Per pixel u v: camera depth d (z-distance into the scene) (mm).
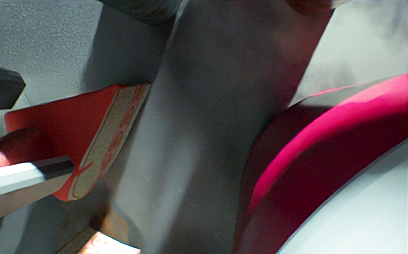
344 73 159
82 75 167
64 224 207
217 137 177
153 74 165
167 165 186
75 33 158
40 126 108
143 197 196
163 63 162
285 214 54
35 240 213
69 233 210
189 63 161
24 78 169
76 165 115
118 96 114
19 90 108
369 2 147
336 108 78
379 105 57
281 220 55
